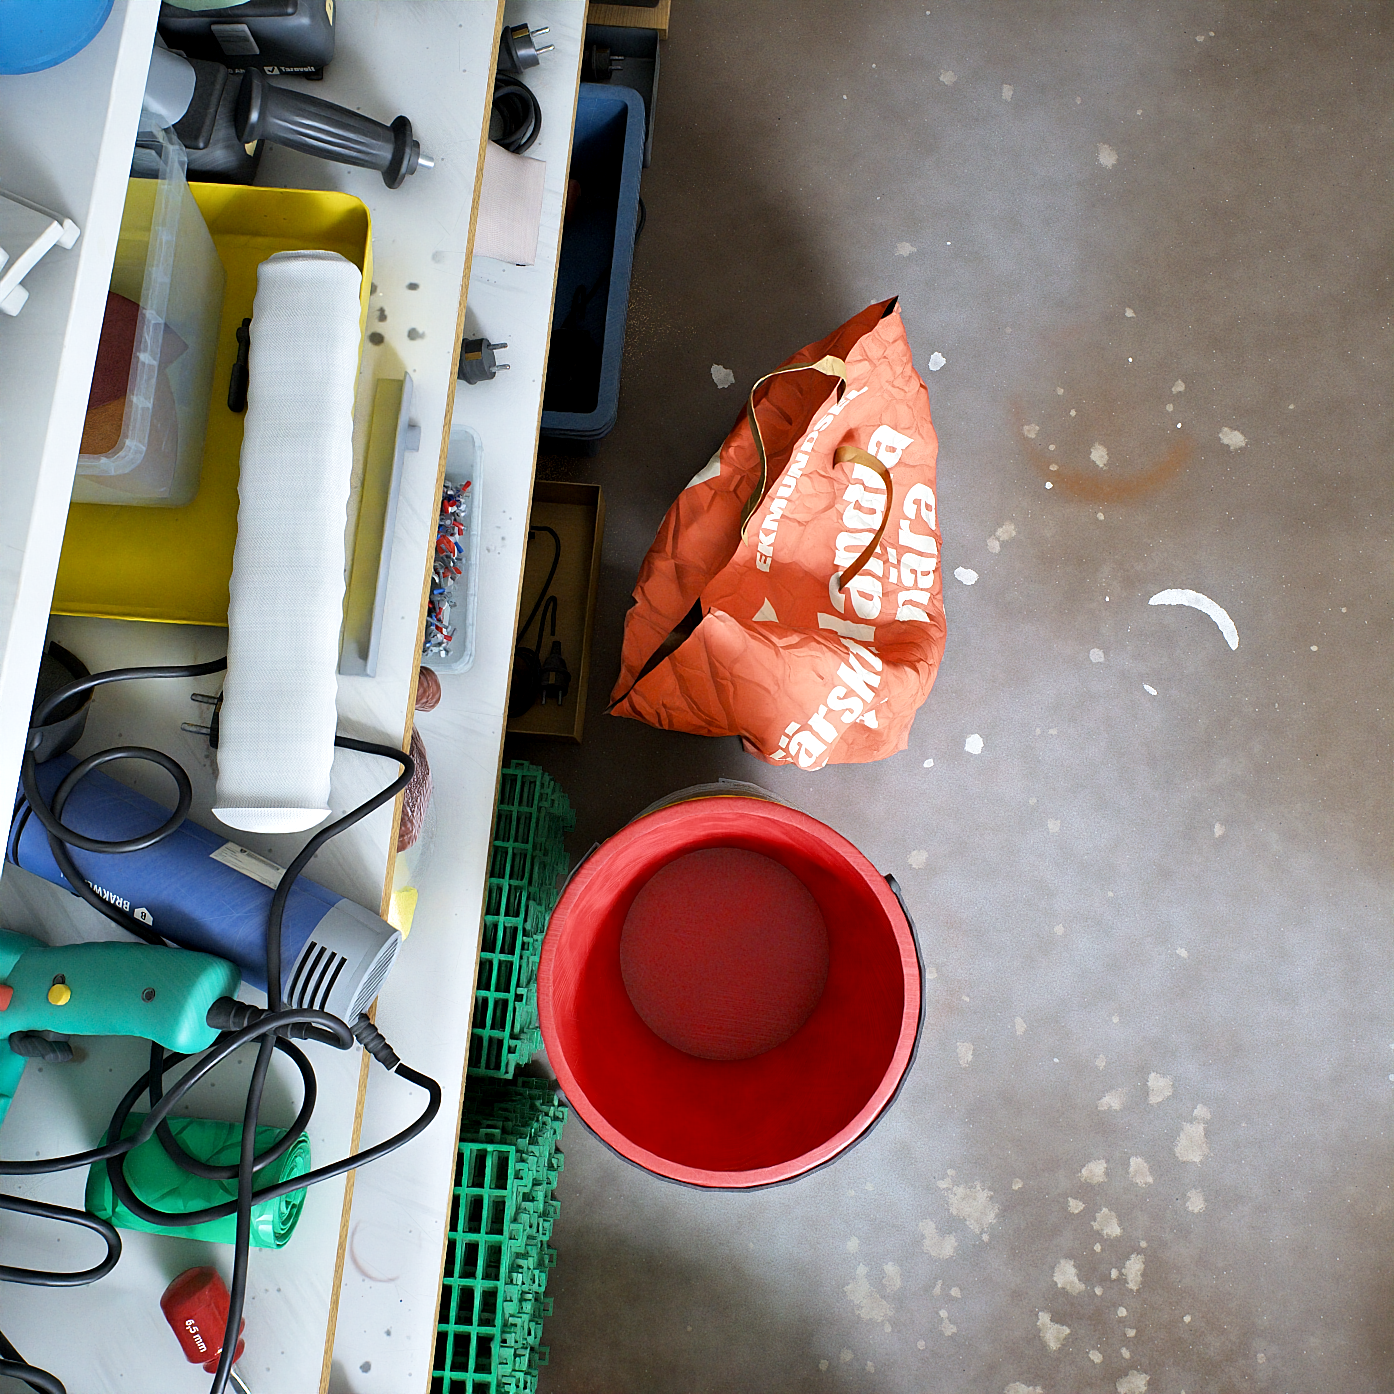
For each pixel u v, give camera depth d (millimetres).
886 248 1513
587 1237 1314
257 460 660
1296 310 1497
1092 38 1563
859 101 1549
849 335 1042
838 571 1272
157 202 734
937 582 1369
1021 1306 1300
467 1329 998
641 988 1159
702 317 1498
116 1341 649
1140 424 1472
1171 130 1540
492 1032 1156
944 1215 1316
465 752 1023
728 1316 1299
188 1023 601
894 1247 1311
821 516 1246
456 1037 983
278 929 622
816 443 1187
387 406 736
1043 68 1556
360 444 736
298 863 639
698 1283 1305
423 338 748
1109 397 1478
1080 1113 1334
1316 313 1496
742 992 1158
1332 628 1427
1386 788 1394
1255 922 1369
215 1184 613
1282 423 1471
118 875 630
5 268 361
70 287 379
